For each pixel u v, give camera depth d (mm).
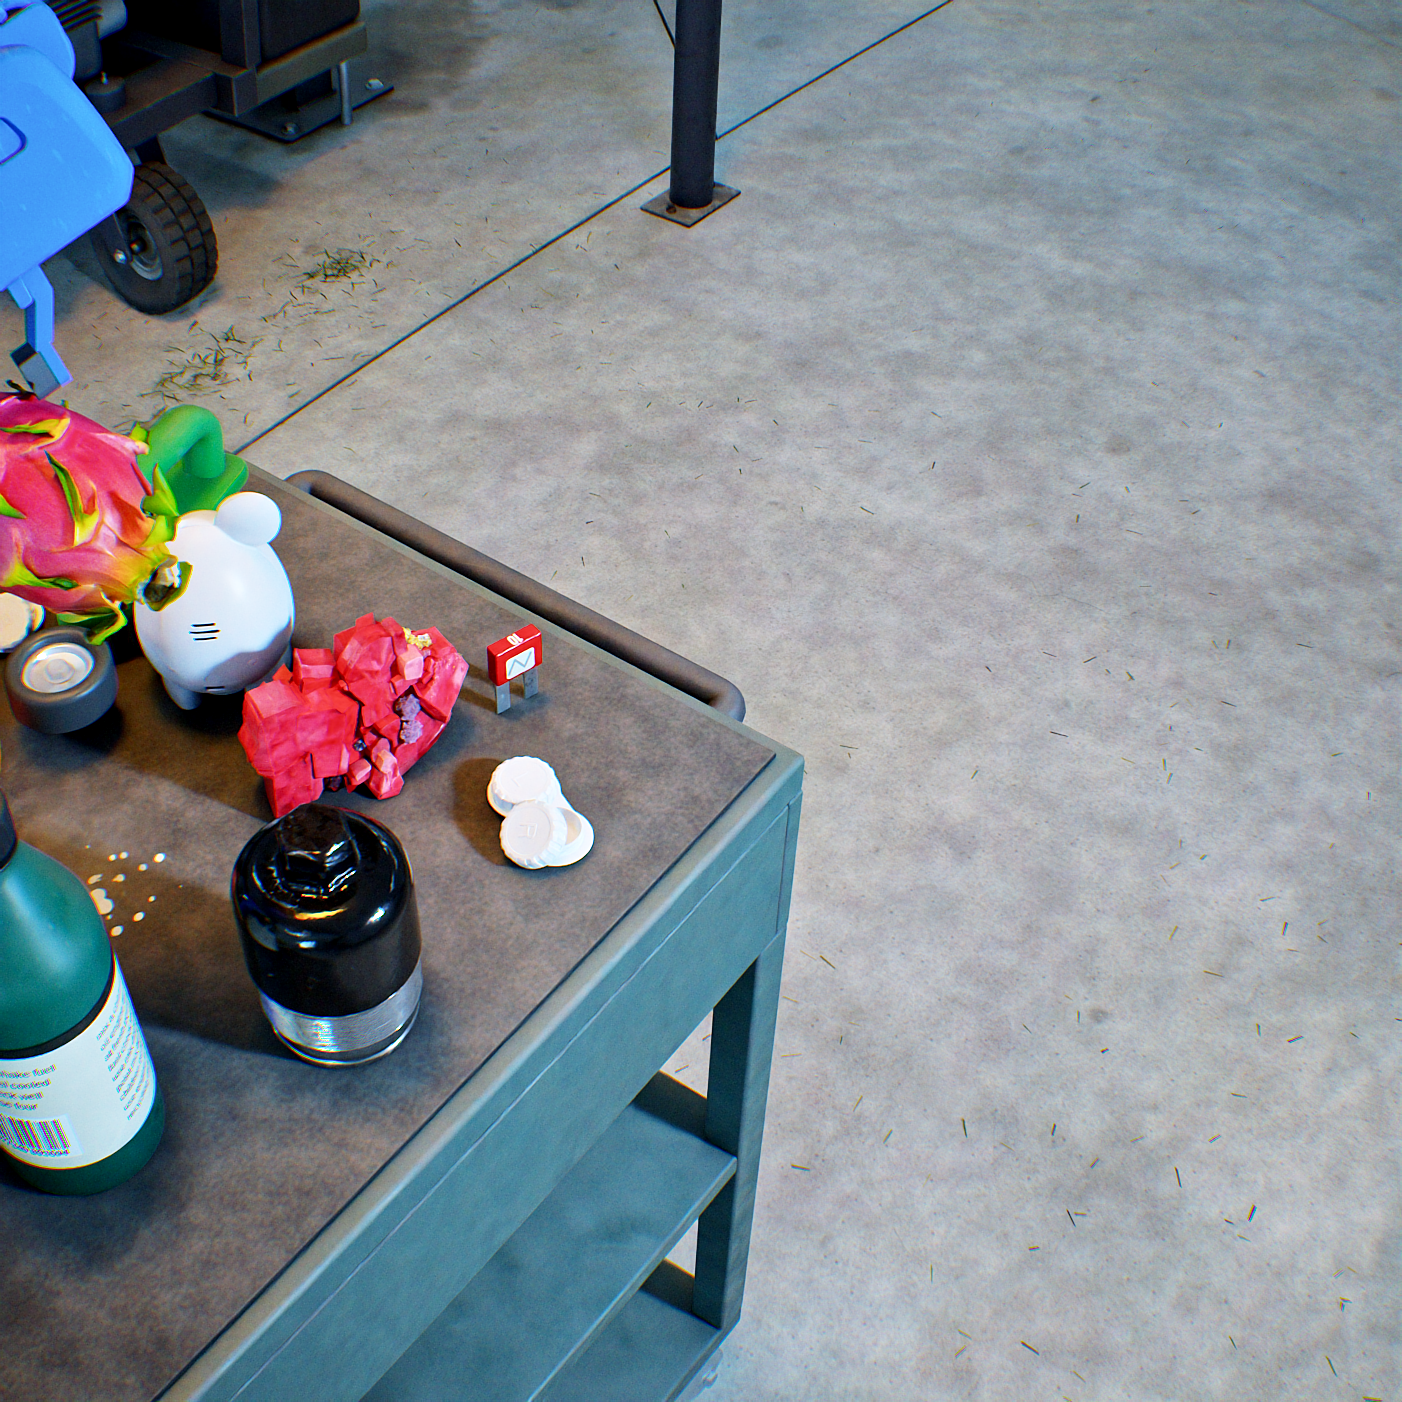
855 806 1988
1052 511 2386
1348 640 2226
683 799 904
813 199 2976
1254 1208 1620
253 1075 769
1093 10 3695
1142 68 3480
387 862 735
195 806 883
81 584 617
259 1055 778
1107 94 3370
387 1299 773
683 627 2188
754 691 2113
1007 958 1841
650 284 2754
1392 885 1926
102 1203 714
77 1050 654
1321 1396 1469
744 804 908
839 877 1913
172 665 892
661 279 2766
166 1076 765
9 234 577
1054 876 1924
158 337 2611
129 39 2672
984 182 3057
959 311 2739
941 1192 1633
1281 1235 1598
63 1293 680
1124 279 2843
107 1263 693
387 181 2975
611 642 1062
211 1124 749
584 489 2375
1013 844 1956
